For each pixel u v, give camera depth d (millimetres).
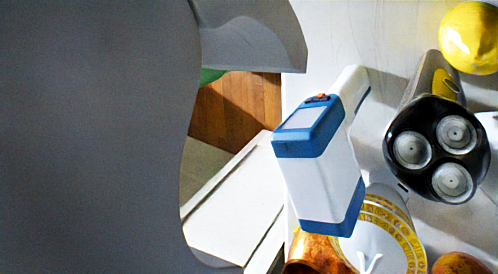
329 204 193
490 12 207
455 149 146
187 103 57
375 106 330
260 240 998
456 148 146
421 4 282
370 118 336
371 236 264
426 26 285
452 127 149
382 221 260
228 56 117
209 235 1030
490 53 194
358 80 297
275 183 1252
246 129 1750
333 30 330
